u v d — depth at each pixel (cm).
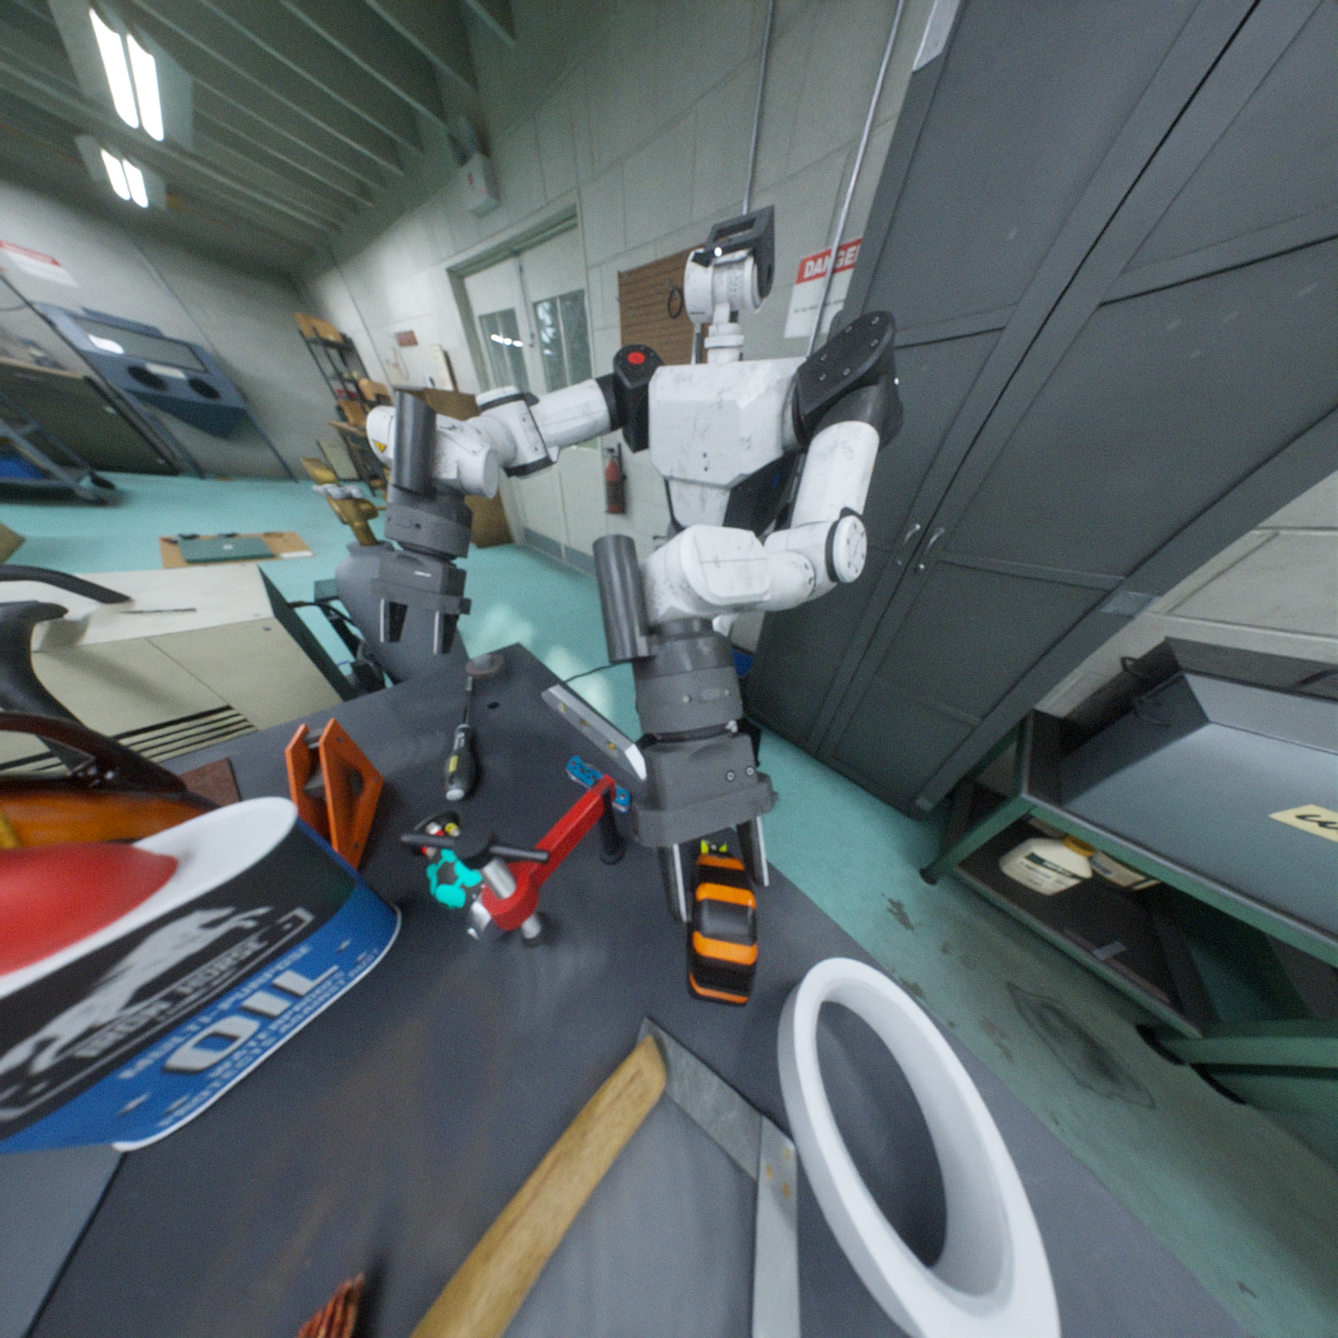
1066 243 64.5
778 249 123.9
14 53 274.3
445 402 302.8
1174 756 69.4
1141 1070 89.2
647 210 150.4
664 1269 19.8
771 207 44.6
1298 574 88.2
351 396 509.1
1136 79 60.1
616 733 42.5
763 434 52.6
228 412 514.1
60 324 451.3
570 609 261.2
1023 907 99.1
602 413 66.5
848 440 44.2
